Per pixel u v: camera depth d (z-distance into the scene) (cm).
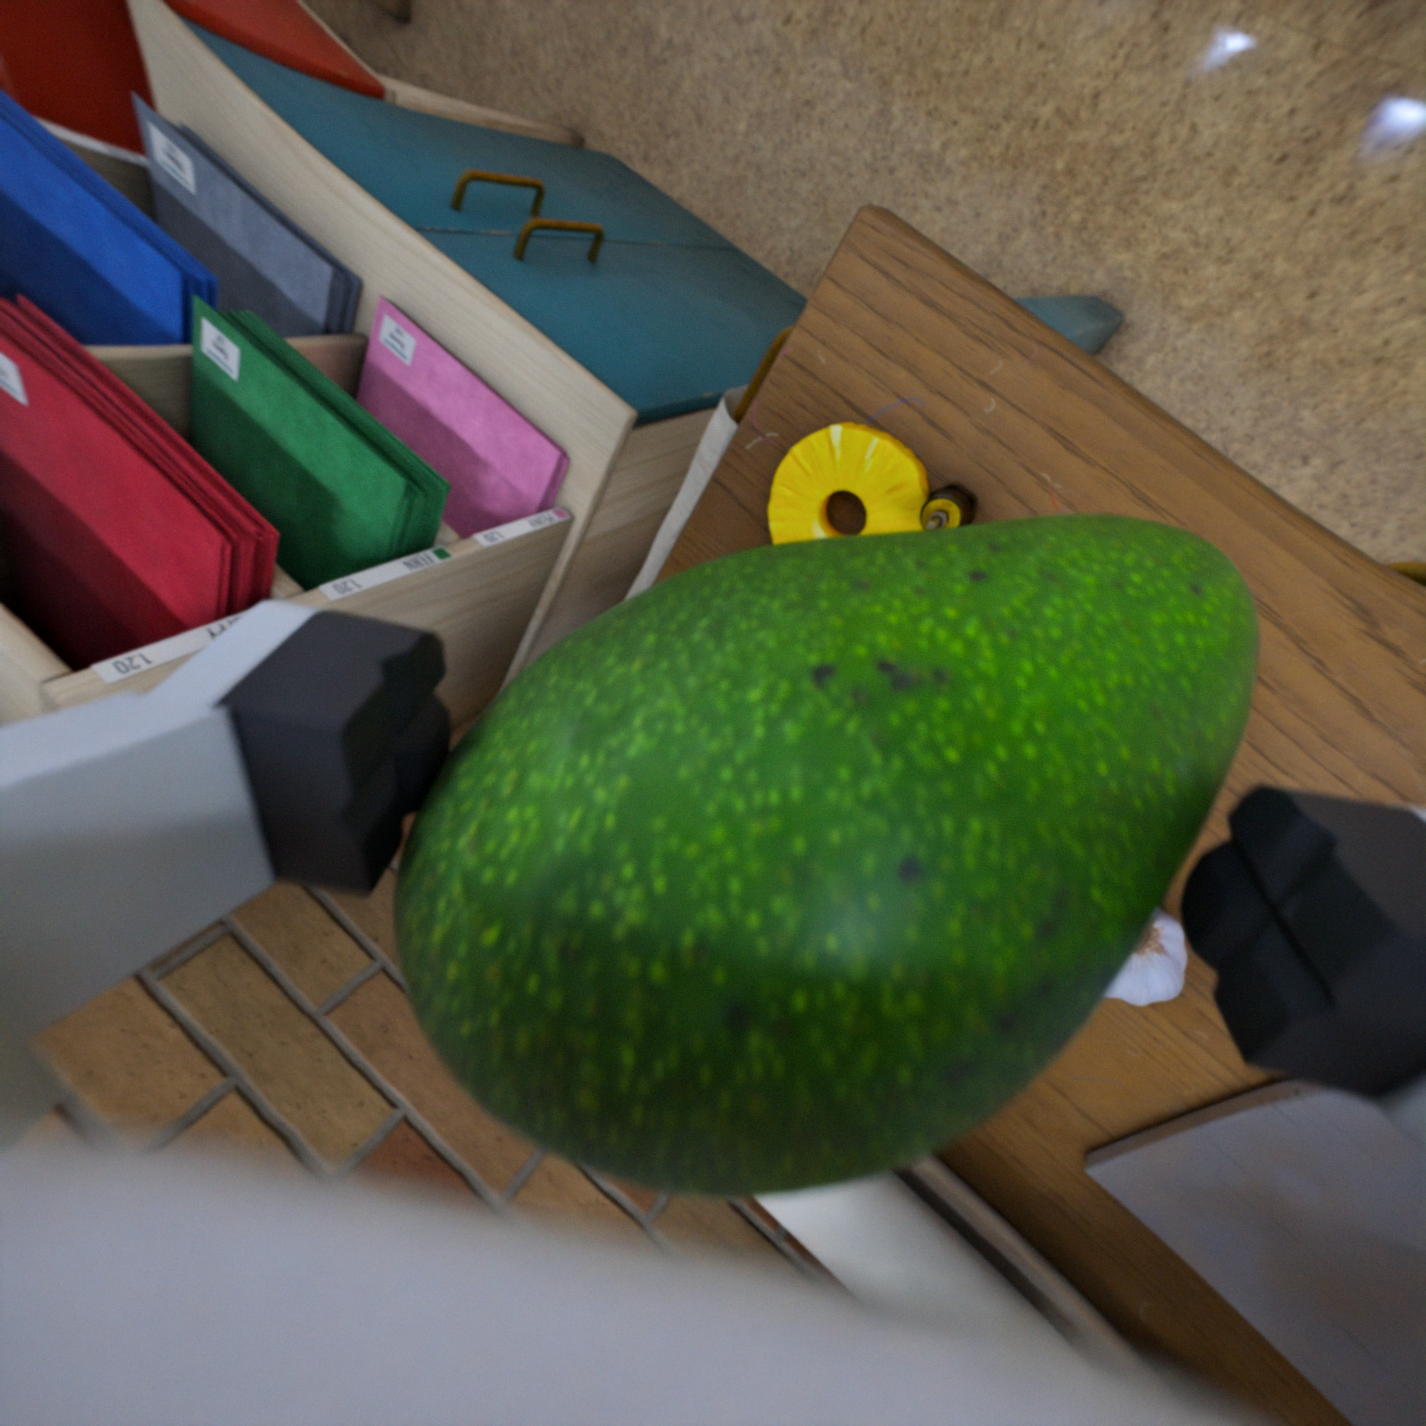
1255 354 99.5
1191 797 6.4
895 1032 5.1
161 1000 57.7
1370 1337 45.0
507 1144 62.1
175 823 5.5
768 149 118.3
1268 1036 6.0
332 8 146.8
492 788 5.9
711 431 53.9
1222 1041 43.1
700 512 46.2
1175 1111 46.5
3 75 97.6
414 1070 62.6
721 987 5.0
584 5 123.6
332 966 64.9
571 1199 61.5
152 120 72.7
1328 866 5.8
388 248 69.9
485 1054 5.6
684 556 48.0
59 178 61.6
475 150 94.1
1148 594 6.4
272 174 73.3
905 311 36.3
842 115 111.6
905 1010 5.1
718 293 99.6
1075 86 98.4
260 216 71.0
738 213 124.4
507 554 66.1
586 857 5.3
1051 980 5.5
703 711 5.5
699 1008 5.0
